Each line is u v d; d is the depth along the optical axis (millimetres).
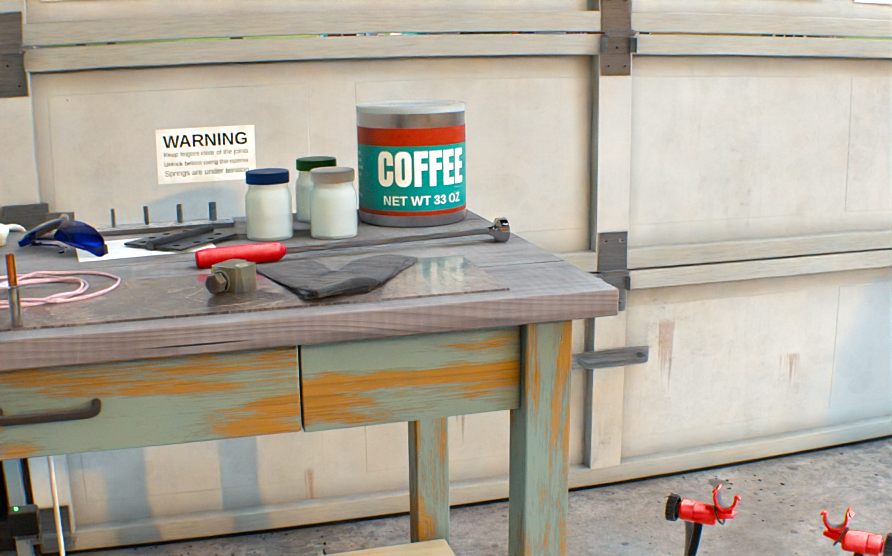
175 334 1003
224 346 1019
